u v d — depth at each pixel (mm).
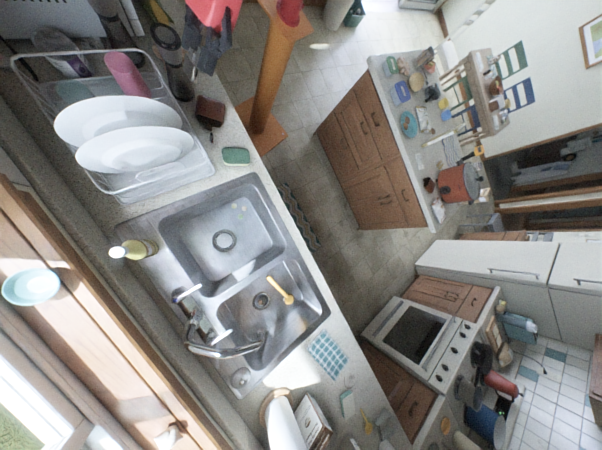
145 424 390
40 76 486
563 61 2640
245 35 1680
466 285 1999
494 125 2366
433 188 1265
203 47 311
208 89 674
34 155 443
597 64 2462
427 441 1132
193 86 652
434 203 1274
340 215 2065
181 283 600
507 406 1408
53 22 466
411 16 2969
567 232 2640
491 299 1704
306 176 1891
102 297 380
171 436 386
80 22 489
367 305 2173
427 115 1282
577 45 2506
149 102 388
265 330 898
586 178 3626
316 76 2024
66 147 501
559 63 2671
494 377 1451
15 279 313
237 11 290
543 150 4655
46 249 341
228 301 830
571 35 2505
